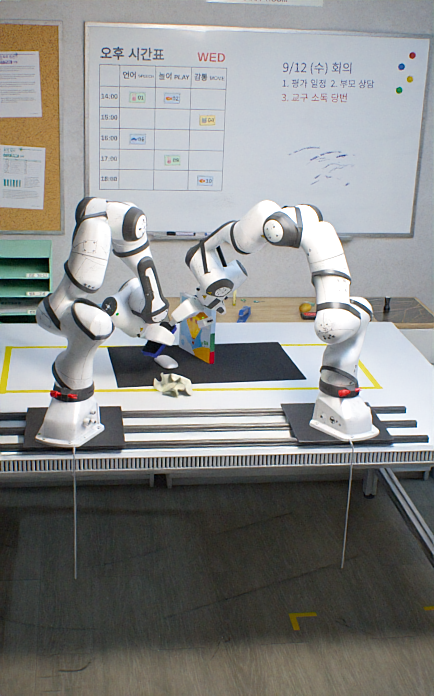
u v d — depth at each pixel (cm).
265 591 372.1
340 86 436.7
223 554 395.5
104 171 435.3
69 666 326.2
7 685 315.9
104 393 335.9
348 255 465.1
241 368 362.6
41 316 292.9
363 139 446.1
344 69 434.4
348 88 437.5
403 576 385.4
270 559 393.4
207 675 324.8
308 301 461.6
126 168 436.2
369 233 461.2
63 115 424.5
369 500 442.8
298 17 425.4
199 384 347.0
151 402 330.2
